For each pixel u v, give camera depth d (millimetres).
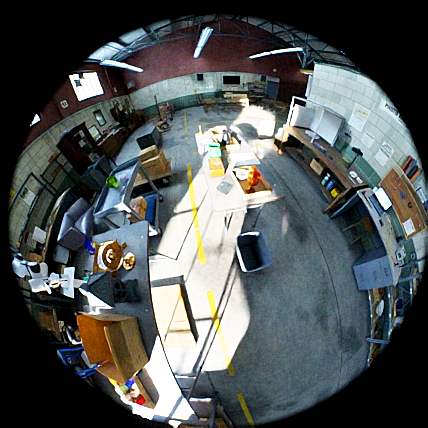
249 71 3995
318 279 1136
